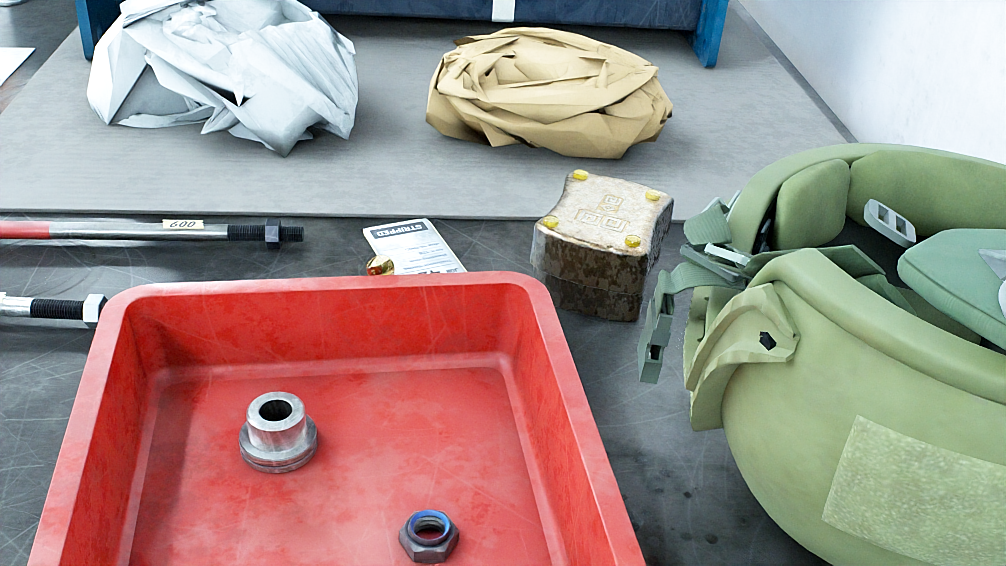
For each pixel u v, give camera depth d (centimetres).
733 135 83.0
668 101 75.3
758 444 35.1
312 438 47.0
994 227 49.1
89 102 76.2
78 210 65.5
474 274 52.8
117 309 47.9
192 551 41.9
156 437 47.6
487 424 50.2
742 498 47.5
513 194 71.3
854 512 32.5
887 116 91.7
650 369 43.4
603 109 72.2
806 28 111.7
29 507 43.7
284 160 73.4
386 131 78.8
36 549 35.2
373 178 71.9
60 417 48.8
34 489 44.6
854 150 50.6
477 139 77.4
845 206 49.7
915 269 30.2
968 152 77.6
